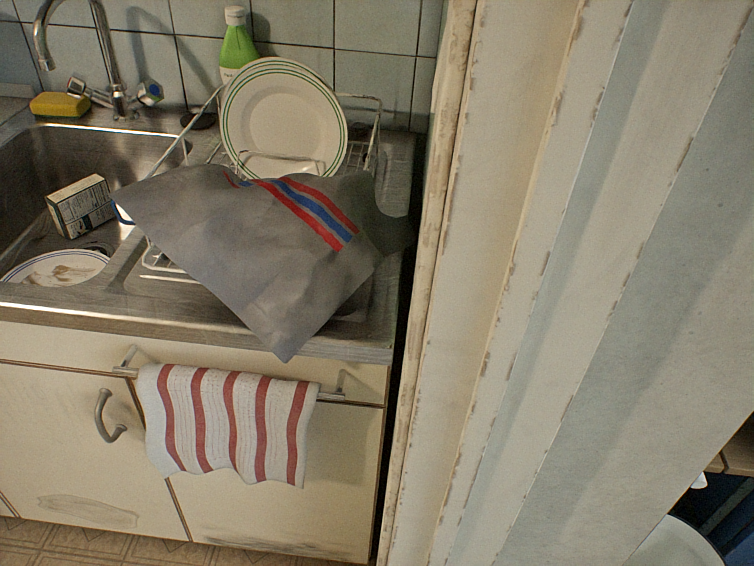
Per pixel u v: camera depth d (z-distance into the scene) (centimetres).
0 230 100.8
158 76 109.2
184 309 71.1
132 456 99.6
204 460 84.9
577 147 28.1
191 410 77.3
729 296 40.4
